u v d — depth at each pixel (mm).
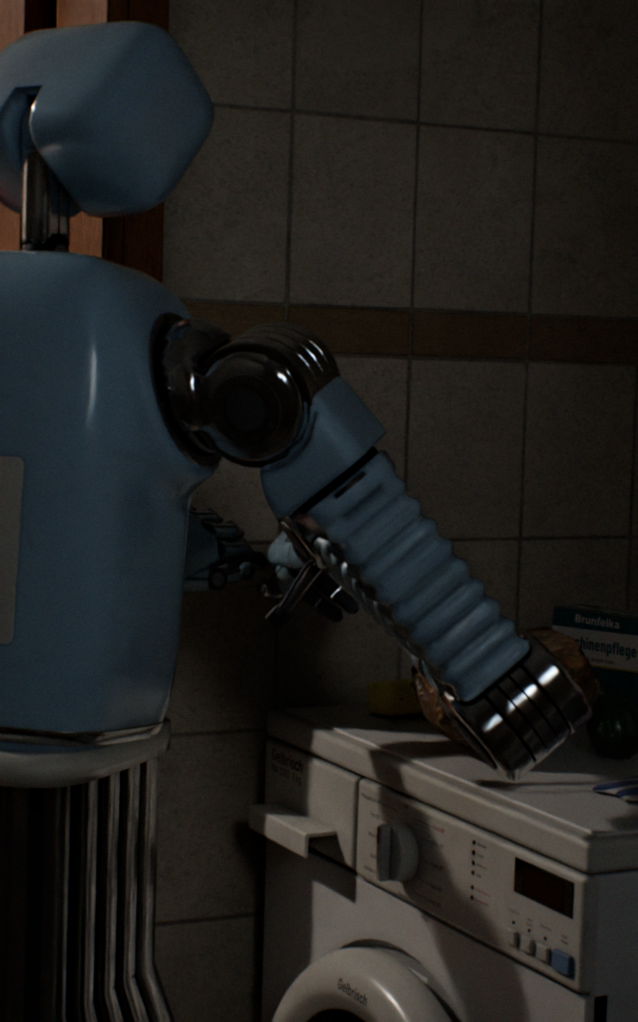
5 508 1466
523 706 1520
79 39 1565
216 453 1556
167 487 1517
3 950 1464
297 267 2116
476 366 2225
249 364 1468
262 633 2134
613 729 1845
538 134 2236
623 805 1670
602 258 2288
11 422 1469
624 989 1579
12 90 1560
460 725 1543
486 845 1684
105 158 1520
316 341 1528
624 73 2279
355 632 2185
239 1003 2160
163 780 2098
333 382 1516
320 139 2116
